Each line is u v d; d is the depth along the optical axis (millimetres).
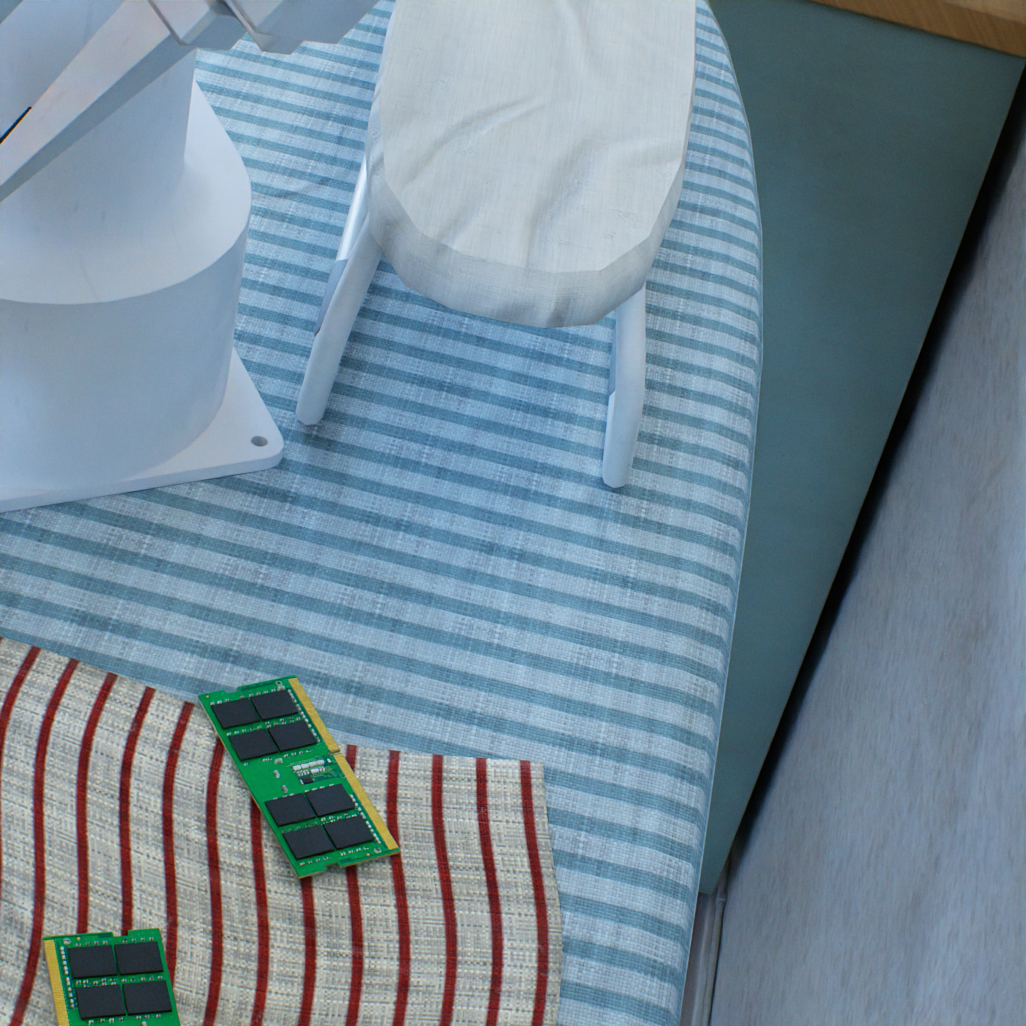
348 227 811
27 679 634
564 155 688
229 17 457
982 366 1201
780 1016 1314
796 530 1430
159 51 464
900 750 1164
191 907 587
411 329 786
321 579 687
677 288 834
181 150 670
